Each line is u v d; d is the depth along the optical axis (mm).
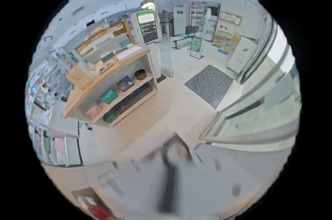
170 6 2575
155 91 1321
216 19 1767
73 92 551
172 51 2327
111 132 1116
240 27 1231
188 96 1288
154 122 1131
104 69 544
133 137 1041
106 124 1039
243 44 771
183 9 2047
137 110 1283
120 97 891
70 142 774
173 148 107
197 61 1835
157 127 1084
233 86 1256
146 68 1039
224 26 1768
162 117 1157
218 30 2154
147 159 168
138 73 1034
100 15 1817
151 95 1294
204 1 1310
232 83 1297
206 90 1296
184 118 1098
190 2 1748
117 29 1268
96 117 784
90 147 969
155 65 1267
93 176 357
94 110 732
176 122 1085
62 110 866
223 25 1772
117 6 1784
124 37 1565
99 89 785
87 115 729
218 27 2033
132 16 498
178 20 2572
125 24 1210
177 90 1388
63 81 1285
